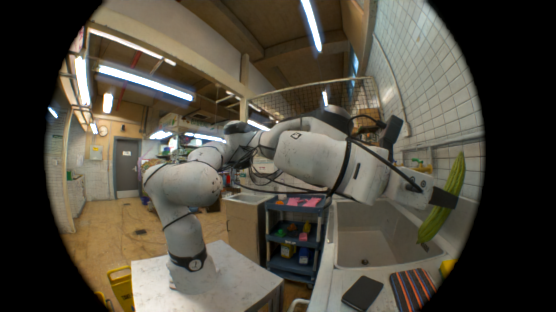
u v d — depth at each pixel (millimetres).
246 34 1687
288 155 217
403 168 108
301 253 1005
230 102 4687
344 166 164
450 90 184
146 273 245
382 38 598
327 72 2895
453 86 161
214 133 4863
